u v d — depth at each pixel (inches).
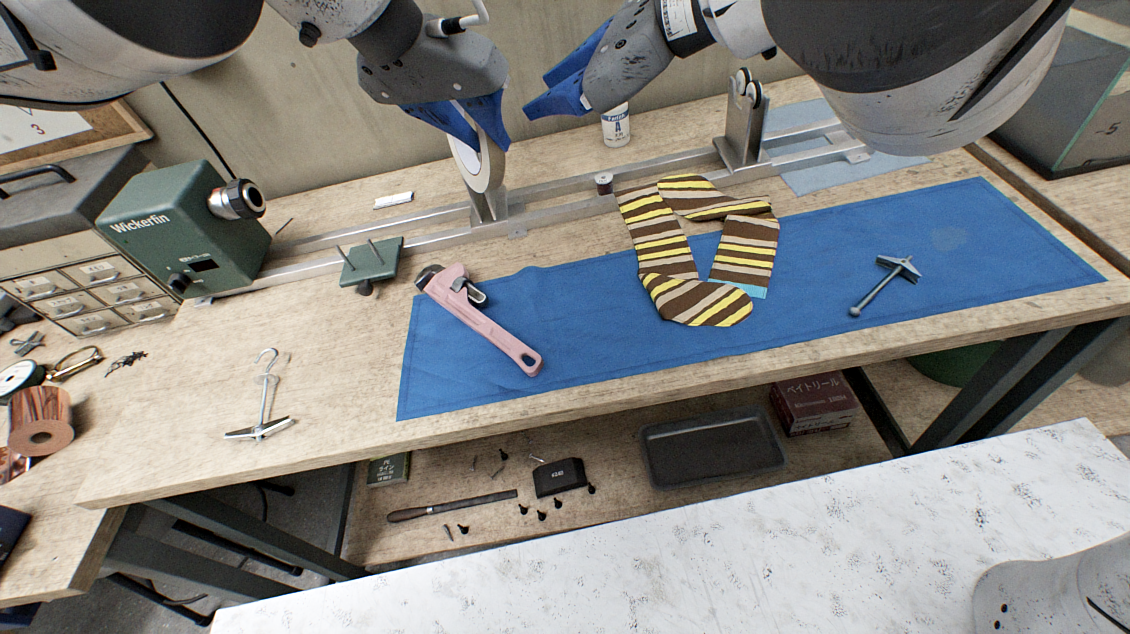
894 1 6.12
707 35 12.50
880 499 23.27
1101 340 23.81
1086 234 22.54
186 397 26.36
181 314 31.21
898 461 24.20
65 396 29.95
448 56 12.88
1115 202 23.06
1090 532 20.93
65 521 25.51
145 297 33.16
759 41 11.74
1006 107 8.88
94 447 28.47
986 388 27.00
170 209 25.63
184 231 26.73
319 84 32.79
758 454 41.96
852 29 6.59
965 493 22.76
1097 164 24.15
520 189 31.67
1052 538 21.05
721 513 24.20
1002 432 31.66
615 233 28.34
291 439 23.24
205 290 30.10
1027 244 22.43
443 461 47.35
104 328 34.22
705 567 22.82
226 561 53.30
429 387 23.64
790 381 42.03
